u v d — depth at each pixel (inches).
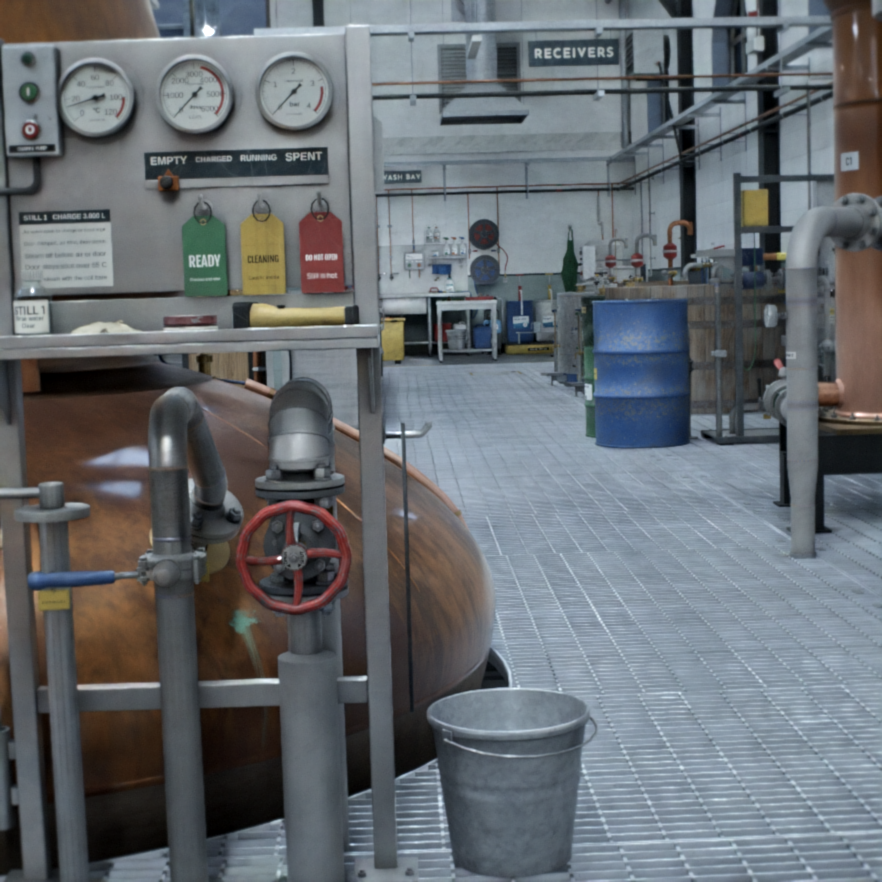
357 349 100.52
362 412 100.93
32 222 99.67
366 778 126.15
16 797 103.23
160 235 99.99
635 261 518.00
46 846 103.78
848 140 243.06
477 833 102.78
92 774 108.44
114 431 129.75
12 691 102.18
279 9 880.02
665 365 363.58
